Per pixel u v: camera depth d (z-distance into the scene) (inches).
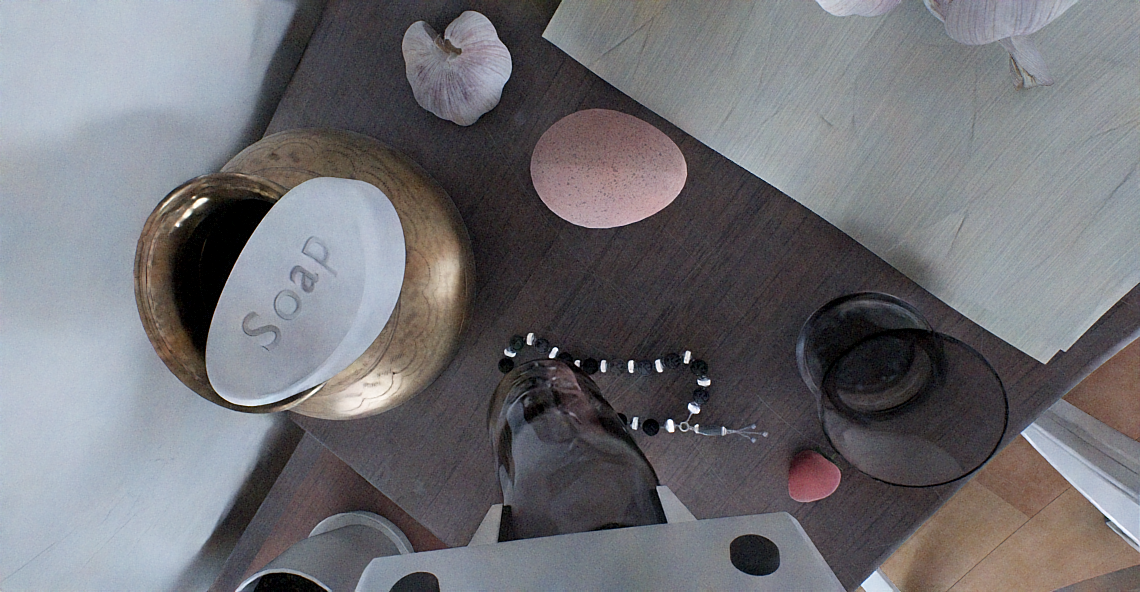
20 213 13.03
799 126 12.25
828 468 12.55
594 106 13.32
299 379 8.81
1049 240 11.56
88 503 21.54
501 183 14.12
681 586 2.97
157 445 22.49
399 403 12.27
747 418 13.56
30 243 13.58
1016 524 43.20
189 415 22.94
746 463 13.73
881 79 11.81
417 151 14.51
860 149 12.06
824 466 12.55
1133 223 11.27
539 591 3.02
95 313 16.10
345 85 14.69
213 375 8.87
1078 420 26.92
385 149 11.58
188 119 14.59
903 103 11.78
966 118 11.59
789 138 12.33
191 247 11.15
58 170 13.00
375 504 28.32
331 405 11.95
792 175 12.42
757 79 12.31
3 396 15.81
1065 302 11.67
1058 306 11.70
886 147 11.95
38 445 17.82
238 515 33.82
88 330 16.30
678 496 14.24
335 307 8.68
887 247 12.21
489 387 15.02
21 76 11.58
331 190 8.14
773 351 13.20
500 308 14.62
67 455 19.01
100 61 12.30
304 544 25.61
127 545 25.72
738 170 12.80
